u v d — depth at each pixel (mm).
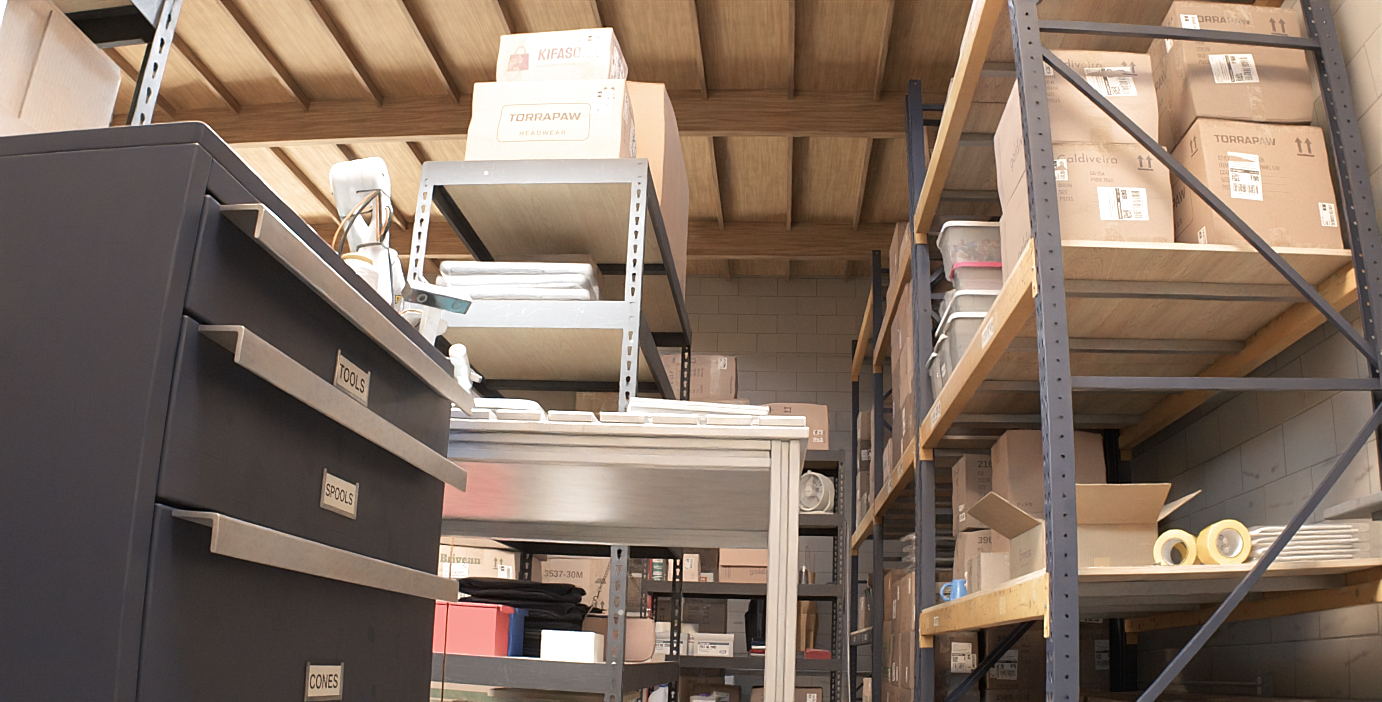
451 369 1200
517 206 3077
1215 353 3701
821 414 6698
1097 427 5126
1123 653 4909
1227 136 3003
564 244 3354
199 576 642
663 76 7488
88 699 543
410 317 1833
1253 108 3016
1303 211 2918
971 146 4771
